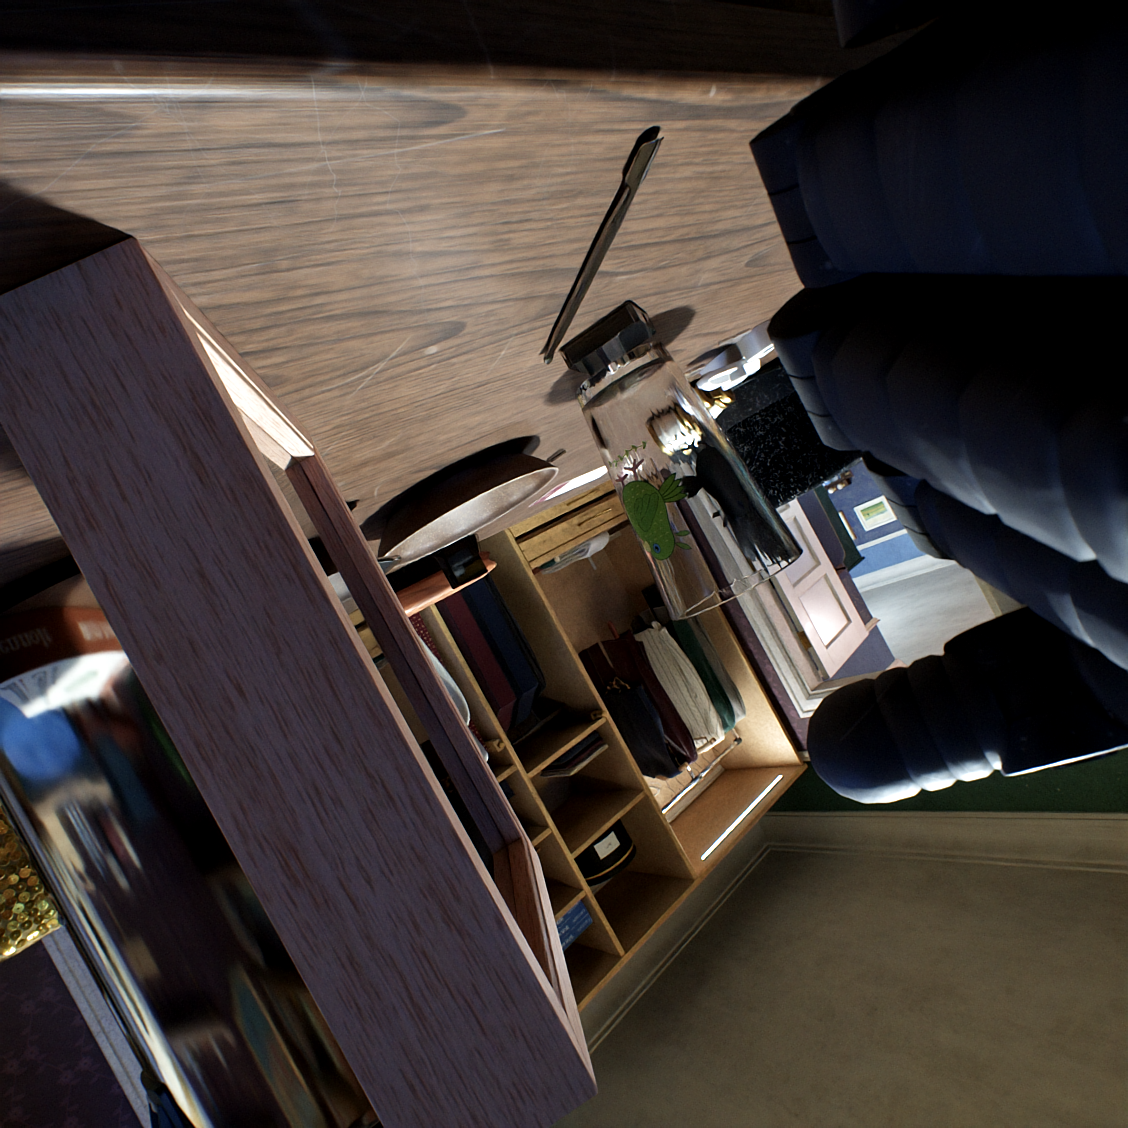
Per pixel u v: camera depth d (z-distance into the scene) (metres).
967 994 2.260
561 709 3.133
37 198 0.109
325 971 0.122
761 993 2.760
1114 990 2.015
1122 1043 1.865
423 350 0.243
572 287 0.260
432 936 0.124
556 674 3.101
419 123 0.137
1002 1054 2.011
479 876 0.126
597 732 2.957
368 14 0.124
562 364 0.348
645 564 3.699
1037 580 0.054
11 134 0.097
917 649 5.394
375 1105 0.121
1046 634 0.064
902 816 3.157
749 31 0.196
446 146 0.148
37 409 0.122
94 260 0.125
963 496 0.051
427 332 0.231
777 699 3.466
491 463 0.449
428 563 0.762
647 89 0.167
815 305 0.064
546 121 0.158
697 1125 2.331
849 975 2.605
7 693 0.246
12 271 0.119
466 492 0.429
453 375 0.282
